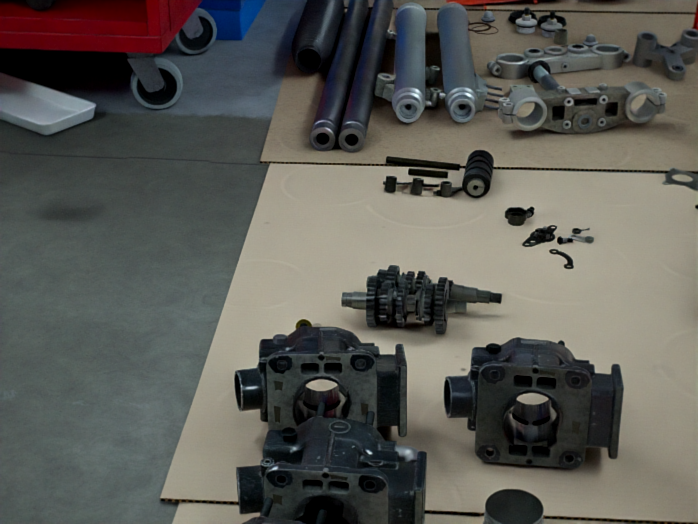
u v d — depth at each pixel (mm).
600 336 1518
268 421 1286
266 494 1130
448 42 2331
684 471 1279
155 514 1234
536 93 2063
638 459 1298
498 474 1275
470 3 2712
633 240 1741
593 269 1667
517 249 1718
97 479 1282
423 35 2398
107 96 2250
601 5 2720
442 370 1452
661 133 2082
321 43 2307
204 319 1563
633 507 1229
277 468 1116
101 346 1507
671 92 2251
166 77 2169
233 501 1238
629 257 1696
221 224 1796
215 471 1280
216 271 1672
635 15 2656
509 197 1864
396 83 2159
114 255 1713
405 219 1800
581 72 2344
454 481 1265
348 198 1862
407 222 1792
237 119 2151
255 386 1295
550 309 1575
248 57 2435
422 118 2143
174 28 2158
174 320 1561
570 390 1244
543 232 1753
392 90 2139
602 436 1258
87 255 1713
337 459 1130
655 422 1360
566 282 1636
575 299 1597
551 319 1553
